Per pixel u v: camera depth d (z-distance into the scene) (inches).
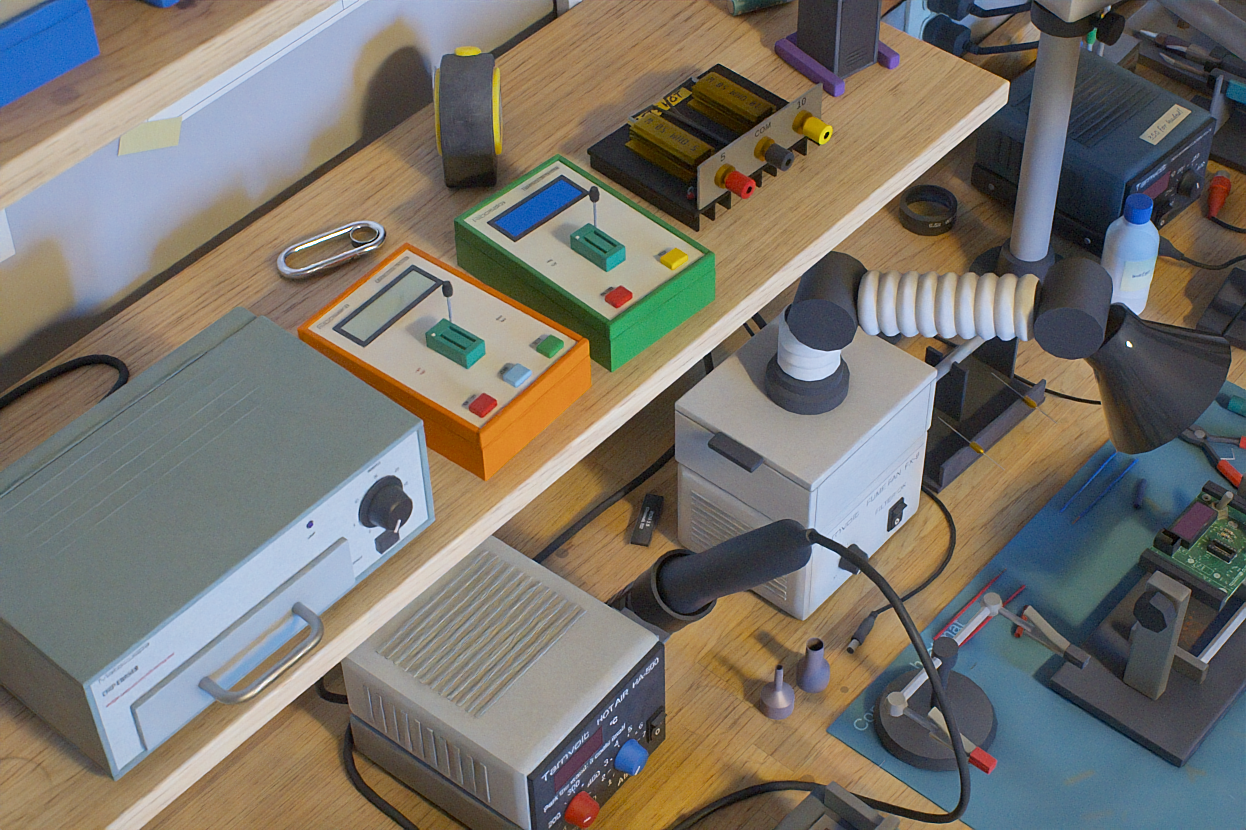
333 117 52.28
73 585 38.78
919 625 61.92
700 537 62.80
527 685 54.90
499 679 54.99
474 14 54.63
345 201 51.20
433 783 56.80
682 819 57.46
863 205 50.84
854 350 60.97
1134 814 57.18
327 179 51.79
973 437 66.60
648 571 56.85
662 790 58.12
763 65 54.63
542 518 65.09
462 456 44.77
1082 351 54.94
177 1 33.90
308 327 46.19
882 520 62.58
